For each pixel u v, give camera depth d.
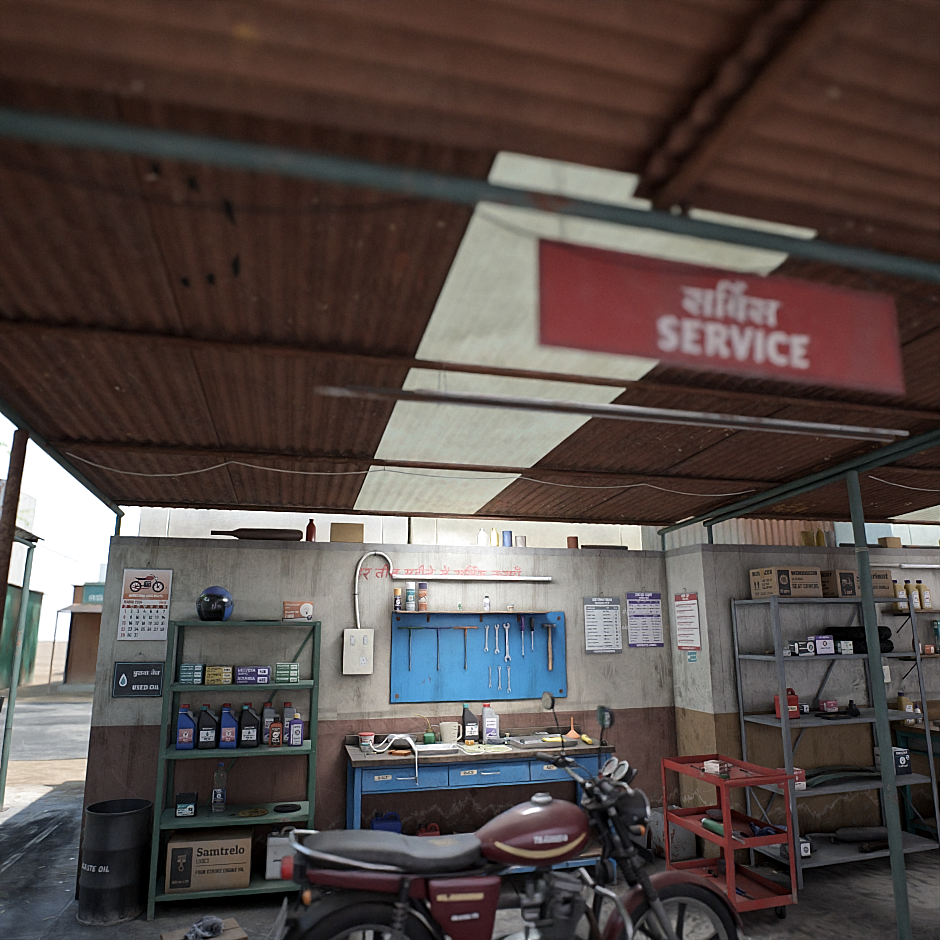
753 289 1.435
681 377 2.646
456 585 4.840
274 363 2.447
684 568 5.051
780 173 1.276
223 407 2.850
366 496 4.371
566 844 2.434
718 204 1.382
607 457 3.650
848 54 1.013
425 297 2.015
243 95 1.152
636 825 2.475
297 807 4.047
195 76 1.118
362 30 1.049
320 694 4.440
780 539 6.125
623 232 1.719
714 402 2.914
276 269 1.848
